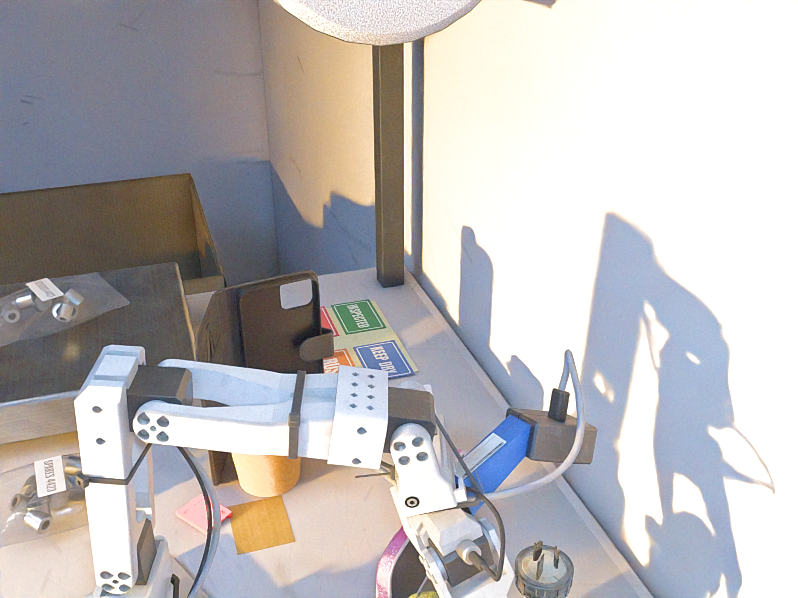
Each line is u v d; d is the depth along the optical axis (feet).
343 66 4.481
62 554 2.289
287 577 2.216
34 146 6.776
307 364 2.786
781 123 1.533
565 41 2.225
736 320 1.737
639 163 1.985
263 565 2.253
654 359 2.052
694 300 1.863
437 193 3.369
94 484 1.505
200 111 7.059
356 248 4.833
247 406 1.486
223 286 4.959
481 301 3.091
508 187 2.711
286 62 5.998
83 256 6.470
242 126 7.227
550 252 2.497
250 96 7.133
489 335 3.067
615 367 2.237
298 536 2.346
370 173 4.292
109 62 6.666
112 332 2.917
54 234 6.324
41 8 6.346
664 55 1.831
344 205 4.955
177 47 6.773
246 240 7.716
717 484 1.886
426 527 1.610
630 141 2.006
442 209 3.342
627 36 1.952
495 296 2.956
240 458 2.417
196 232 6.569
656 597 2.217
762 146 1.588
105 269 6.570
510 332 2.877
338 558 2.274
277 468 2.427
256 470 2.419
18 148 6.745
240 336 2.609
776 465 1.688
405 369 3.068
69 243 6.391
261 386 1.550
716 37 1.663
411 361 3.120
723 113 1.678
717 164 1.719
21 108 6.618
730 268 1.730
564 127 2.301
